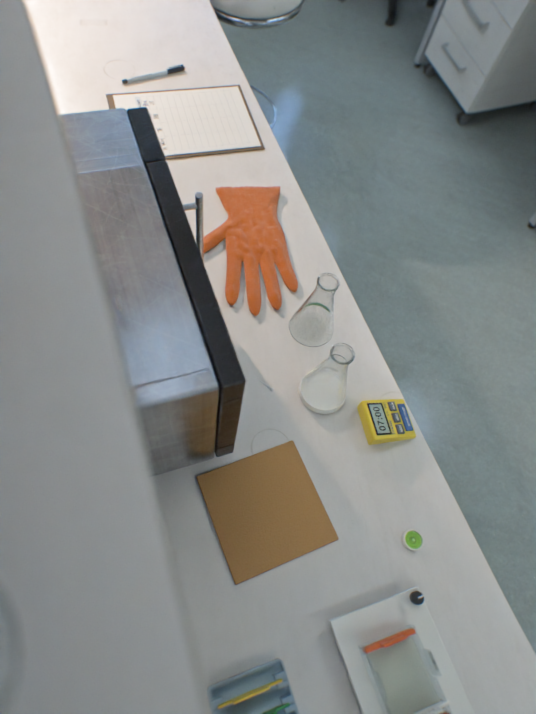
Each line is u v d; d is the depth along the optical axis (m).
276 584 0.712
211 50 1.256
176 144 1.087
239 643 0.674
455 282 2.178
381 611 0.690
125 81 1.159
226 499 0.752
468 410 1.898
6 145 0.292
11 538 0.198
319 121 2.566
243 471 0.774
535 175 2.549
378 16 3.040
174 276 0.587
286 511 0.754
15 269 0.255
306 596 0.709
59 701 0.177
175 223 0.626
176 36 1.265
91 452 0.217
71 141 0.667
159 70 1.200
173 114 1.130
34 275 0.254
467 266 2.227
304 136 2.503
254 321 0.910
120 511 0.207
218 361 0.544
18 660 0.181
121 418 0.225
